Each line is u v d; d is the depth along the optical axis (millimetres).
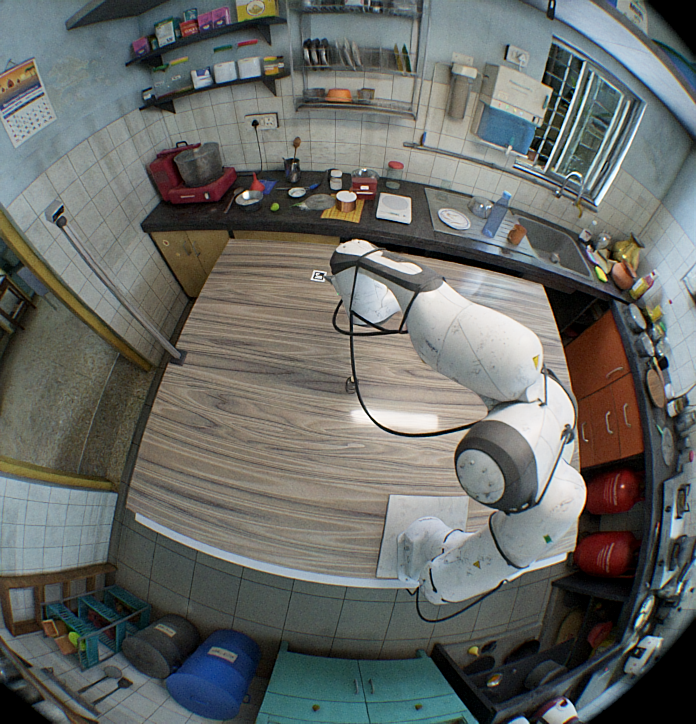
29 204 572
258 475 736
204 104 1115
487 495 200
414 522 633
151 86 941
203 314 1042
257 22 583
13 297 1971
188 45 753
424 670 531
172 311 1865
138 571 1014
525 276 1256
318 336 975
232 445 783
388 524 641
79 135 680
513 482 184
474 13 437
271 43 793
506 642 605
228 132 1296
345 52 714
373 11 565
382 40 721
